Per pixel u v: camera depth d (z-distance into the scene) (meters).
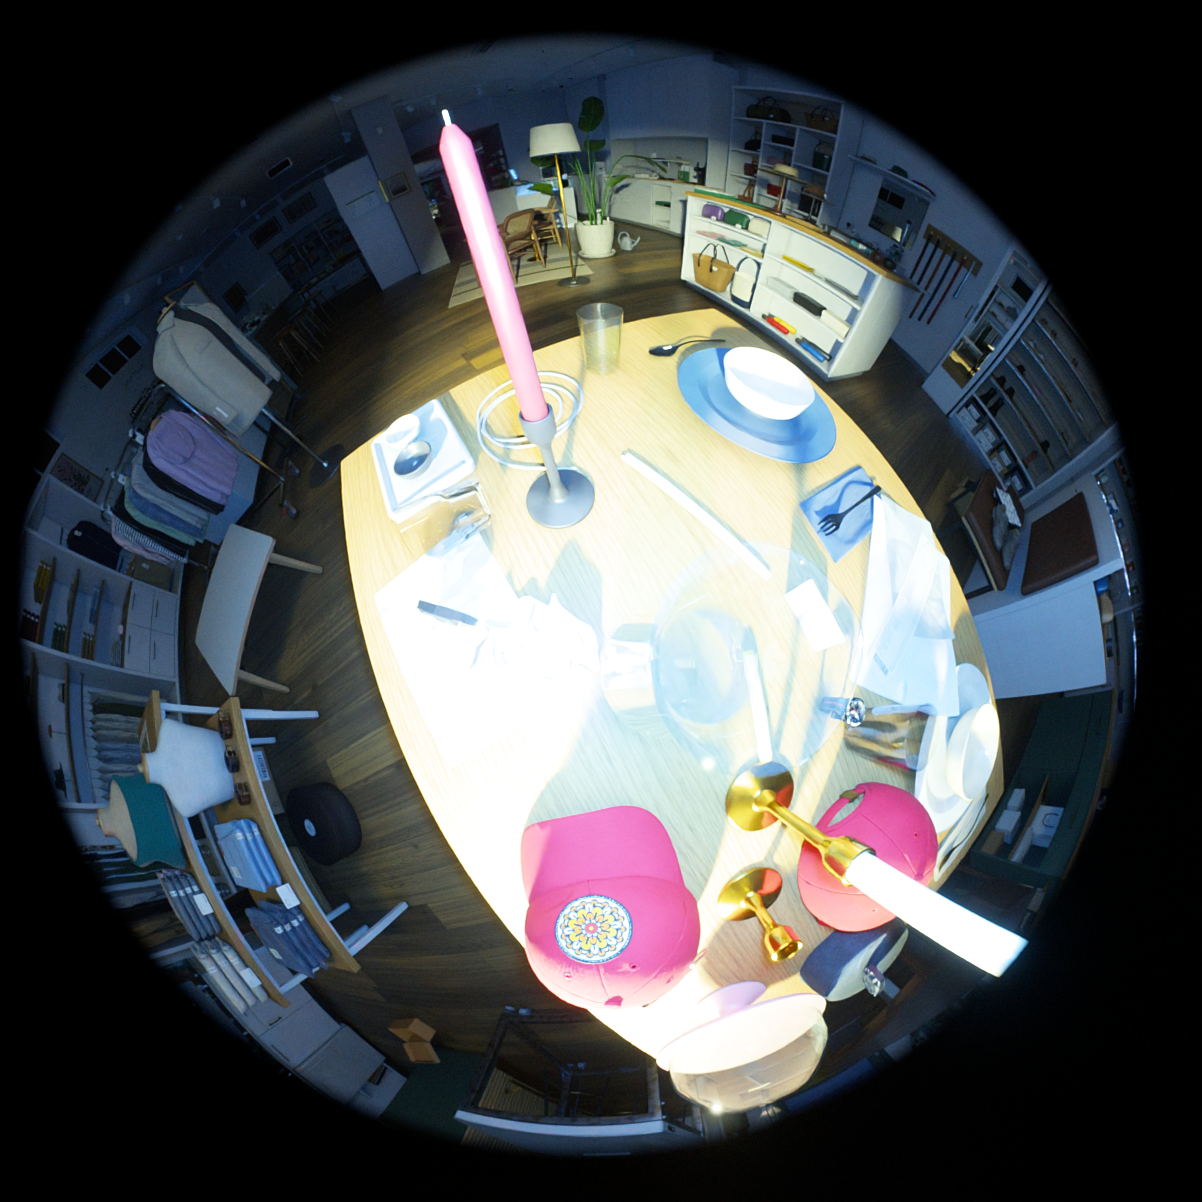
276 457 1.695
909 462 1.149
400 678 0.328
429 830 0.931
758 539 0.331
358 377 1.795
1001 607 0.519
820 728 0.267
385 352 1.853
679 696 0.297
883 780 0.232
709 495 0.351
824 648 0.290
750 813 0.245
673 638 0.313
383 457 0.414
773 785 0.250
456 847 0.269
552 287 1.861
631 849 0.229
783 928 0.139
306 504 1.445
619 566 0.338
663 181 1.570
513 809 0.280
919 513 0.315
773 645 0.299
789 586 0.313
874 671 0.272
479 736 0.303
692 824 0.259
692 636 0.311
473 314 1.835
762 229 0.842
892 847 0.133
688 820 0.260
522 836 0.267
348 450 1.514
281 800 0.976
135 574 0.884
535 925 0.179
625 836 0.238
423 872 0.875
